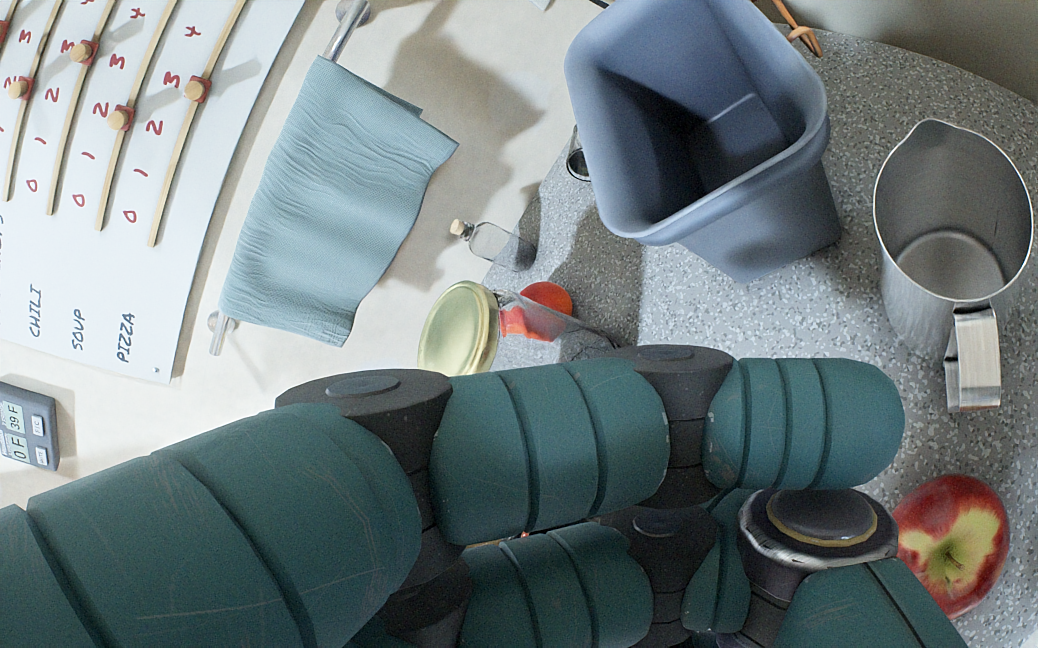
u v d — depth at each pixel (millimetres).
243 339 490
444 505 57
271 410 55
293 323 429
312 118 332
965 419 155
